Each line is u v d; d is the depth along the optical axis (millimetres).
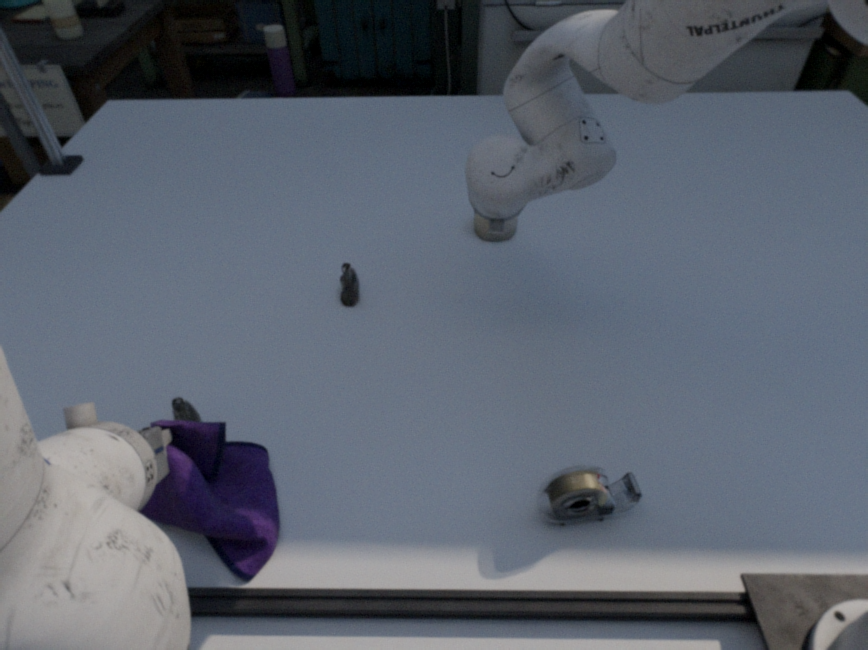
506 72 1559
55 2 1578
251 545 580
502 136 596
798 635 497
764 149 1146
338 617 536
